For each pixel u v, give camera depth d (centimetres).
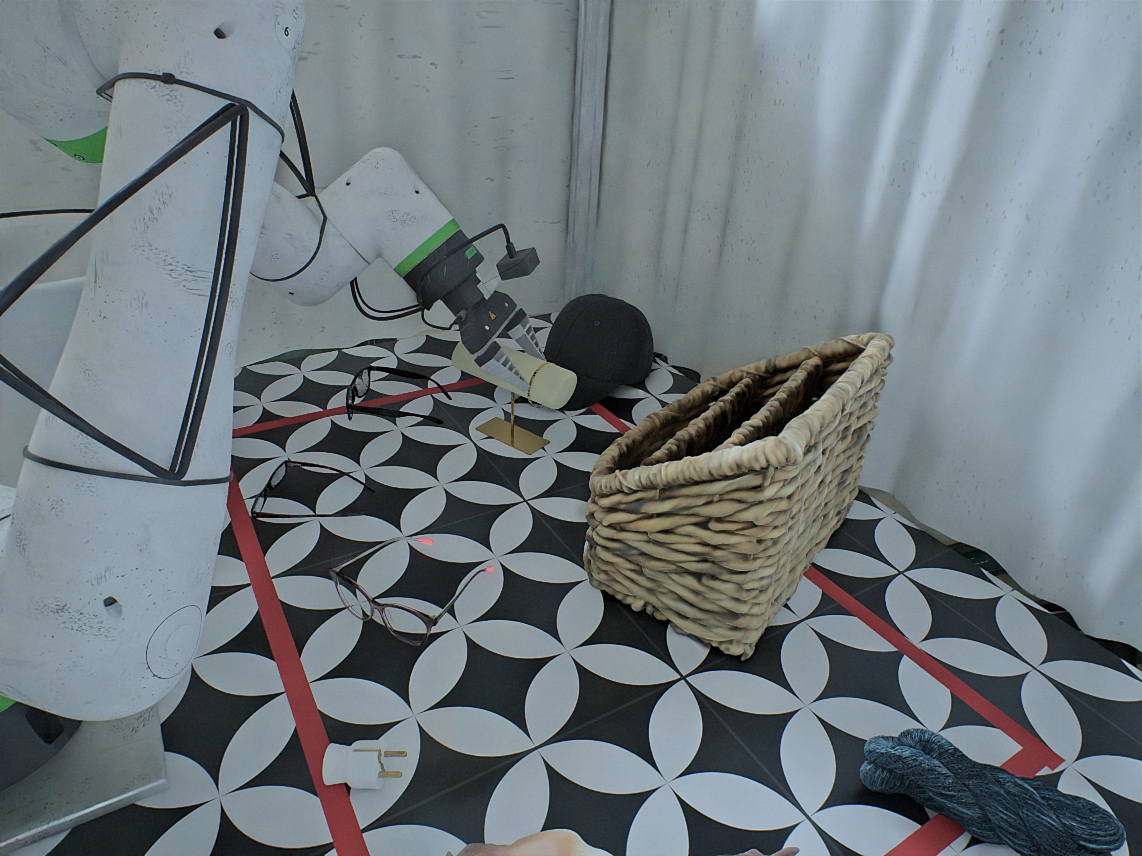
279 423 112.2
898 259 93.7
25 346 78.4
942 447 93.3
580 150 138.7
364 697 70.1
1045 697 73.8
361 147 123.6
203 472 48.8
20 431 83.8
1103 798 64.4
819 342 107.6
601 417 118.5
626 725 68.7
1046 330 80.0
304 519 92.7
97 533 44.8
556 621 79.7
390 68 119.6
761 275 113.9
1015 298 81.7
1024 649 79.3
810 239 103.0
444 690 71.2
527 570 86.5
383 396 121.1
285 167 119.4
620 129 137.8
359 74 118.2
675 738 67.8
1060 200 75.7
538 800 62.0
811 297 105.5
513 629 78.4
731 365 123.8
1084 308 77.1
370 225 92.2
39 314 77.3
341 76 117.3
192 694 69.4
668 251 131.3
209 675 71.4
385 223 92.5
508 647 76.2
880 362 80.5
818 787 64.2
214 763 63.4
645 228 137.2
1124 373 73.8
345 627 77.5
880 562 90.7
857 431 85.6
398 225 92.5
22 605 44.7
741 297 118.0
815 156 100.1
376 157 92.2
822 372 93.7
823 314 105.6
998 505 90.3
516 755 65.5
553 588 84.1
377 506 95.7
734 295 118.6
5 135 99.5
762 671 75.1
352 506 95.4
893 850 59.6
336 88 117.4
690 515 71.8
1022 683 75.2
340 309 132.8
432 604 81.0
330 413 115.5
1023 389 83.6
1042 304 79.4
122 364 45.7
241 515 92.7
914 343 93.7
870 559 91.1
